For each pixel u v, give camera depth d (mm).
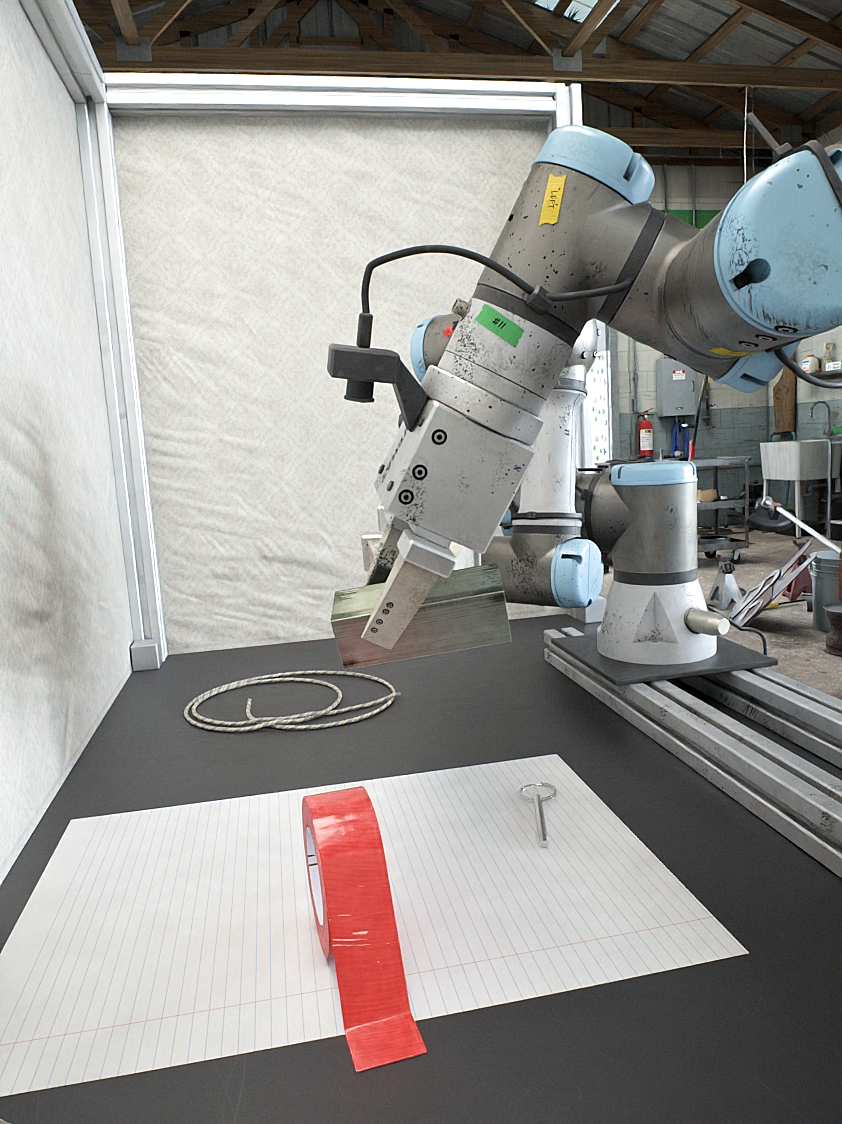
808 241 270
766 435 8165
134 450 1081
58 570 763
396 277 1158
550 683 922
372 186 1134
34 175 790
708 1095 334
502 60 5490
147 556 1103
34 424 723
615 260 389
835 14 5846
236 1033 389
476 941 451
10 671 603
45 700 685
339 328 1152
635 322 406
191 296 1106
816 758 669
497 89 1111
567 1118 328
